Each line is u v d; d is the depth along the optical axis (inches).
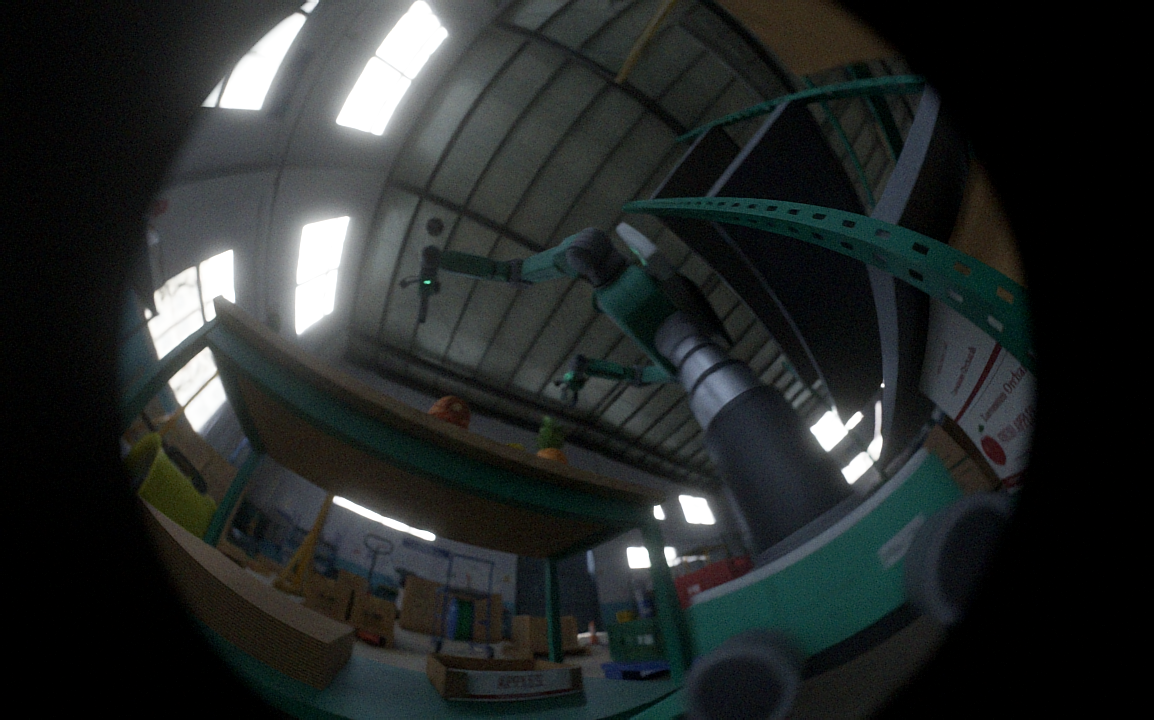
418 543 226.34
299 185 89.08
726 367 15.98
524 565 291.17
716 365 16.44
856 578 3.46
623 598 301.11
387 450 16.79
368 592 62.17
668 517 503.92
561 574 305.16
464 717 5.97
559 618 30.90
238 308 10.67
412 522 31.20
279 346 13.13
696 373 18.14
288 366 14.12
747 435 11.77
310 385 15.11
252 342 12.00
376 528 207.12
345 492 26.50
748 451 11.32
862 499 5.68
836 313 24.79
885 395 12.72
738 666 3.09
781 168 15.04
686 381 19.43
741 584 6.68
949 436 6.74
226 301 9.57
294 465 23.07
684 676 11.82
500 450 21.91
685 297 24.89
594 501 25.56
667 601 19.09
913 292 5.77
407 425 18.77
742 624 5.40
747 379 14.59
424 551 223.45
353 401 16.91
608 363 46.39
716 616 6.31
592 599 292.44
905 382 10.34
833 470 7.87
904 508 3.30
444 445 20.39
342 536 173.10
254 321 11.85
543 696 11.86
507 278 34.77
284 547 114.69
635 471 570.13
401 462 17.14
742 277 38.33
